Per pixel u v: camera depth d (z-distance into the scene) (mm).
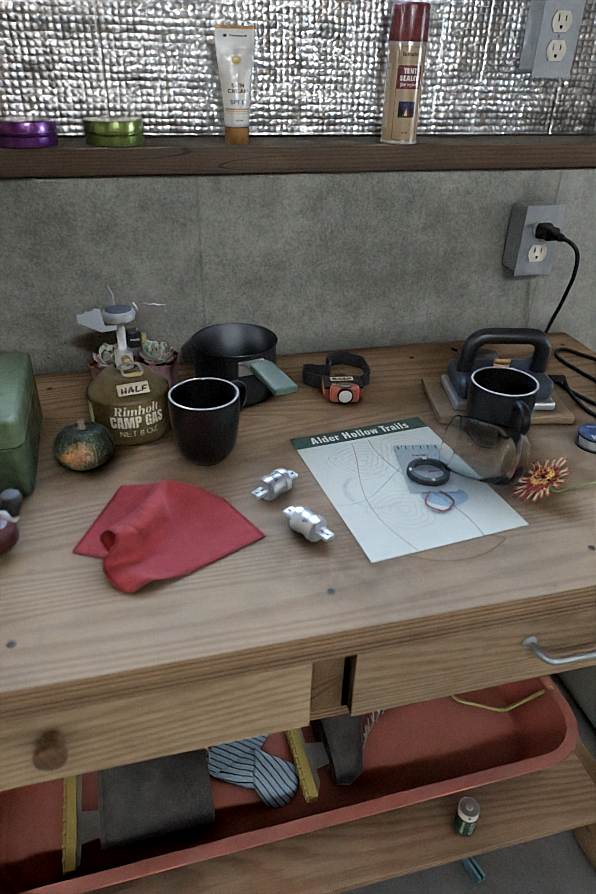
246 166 967
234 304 1063
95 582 648
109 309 818
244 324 1016
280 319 1097
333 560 684
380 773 1148
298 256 1047
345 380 1004
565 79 1114
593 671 1476
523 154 1062
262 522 735
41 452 846
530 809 1112
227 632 598
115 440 859
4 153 882
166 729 652
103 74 950
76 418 922
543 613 669
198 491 754
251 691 654
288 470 825
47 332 1012
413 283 1123
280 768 1136
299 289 1077
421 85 985
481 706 1253
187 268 1013
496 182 1063
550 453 875
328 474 818
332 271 1075
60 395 979
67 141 950
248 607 625
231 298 1056
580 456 870
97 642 585
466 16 1024
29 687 543
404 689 717
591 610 726
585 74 1117
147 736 651
